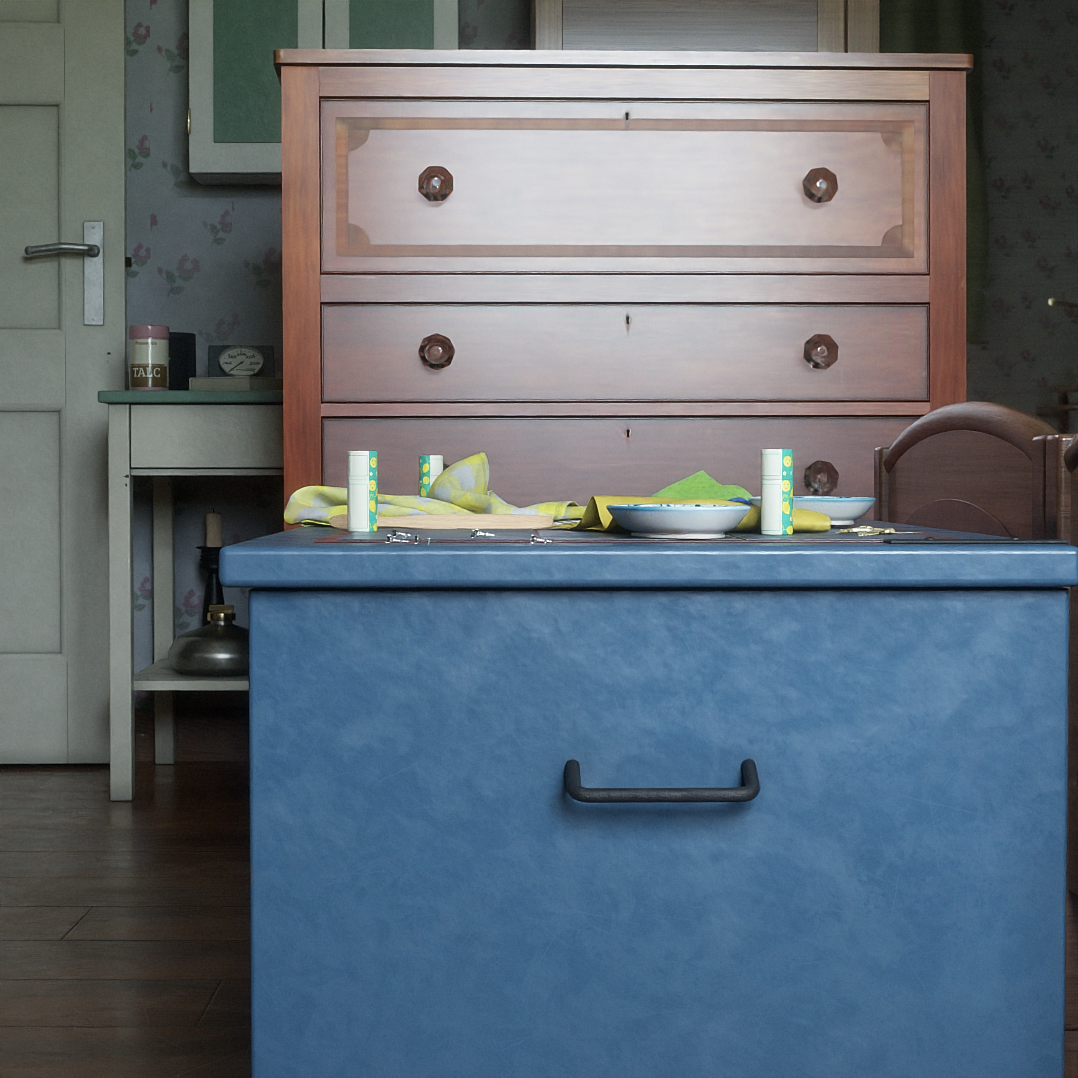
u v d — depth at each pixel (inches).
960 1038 58.62
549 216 126.75
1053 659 58.37
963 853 58.48
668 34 155.35
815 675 58.27
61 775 169.77
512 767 58.21
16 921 114.20
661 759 58.27
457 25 171.20
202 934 111.11
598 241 126.95
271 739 58.08
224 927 112.85
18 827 144.68
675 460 127.56
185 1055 87.88
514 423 126.97
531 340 126.89
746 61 126.80
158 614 175.88
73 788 162.75
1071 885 77.03
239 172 171.28
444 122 126.26
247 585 57.32
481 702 58.14
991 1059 58.65
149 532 178.58
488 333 126.74
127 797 156.36
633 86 126.81
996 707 58.38
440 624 58.07
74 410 173.27
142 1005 96.17
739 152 127.26
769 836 58.38
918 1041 58.60
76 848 136.61
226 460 155.72
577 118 126.68
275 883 58.19
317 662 58.04
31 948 107.69
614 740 58.23
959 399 128.40
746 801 58.34
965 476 94.96
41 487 173.94
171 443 155.62
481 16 177.84
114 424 155.59
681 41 155.38
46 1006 95.92
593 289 127.01
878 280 127.93
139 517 178.53
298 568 57.25
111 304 173.21
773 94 127.28
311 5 170.95
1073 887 76.76
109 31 172.59
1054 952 58.60
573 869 58.31
